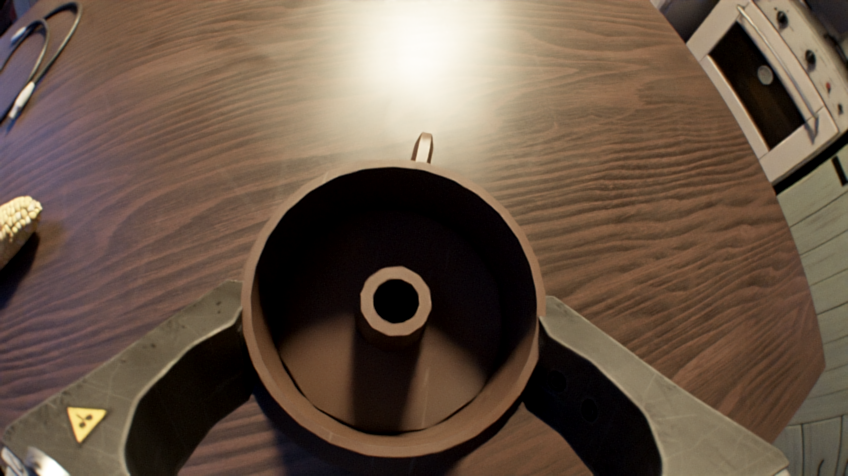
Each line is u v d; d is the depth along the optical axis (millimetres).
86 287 199
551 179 275
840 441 502
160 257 216
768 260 290
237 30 286
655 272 263
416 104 280
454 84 292
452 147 272
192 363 77
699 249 277
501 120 286
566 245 259
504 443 211
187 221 227
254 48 281
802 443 682
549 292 246
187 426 74
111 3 288
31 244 197
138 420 56
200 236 225
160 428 64
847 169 509
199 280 216
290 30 292
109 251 211
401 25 308
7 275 183
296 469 190
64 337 184
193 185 236
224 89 264
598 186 280
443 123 277
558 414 96
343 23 301
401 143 267
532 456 210
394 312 229
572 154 286
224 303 94
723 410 233
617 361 87
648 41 364
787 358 258
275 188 243
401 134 269
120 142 237
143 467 52
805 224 681
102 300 199
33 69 239
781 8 585
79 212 214
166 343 75
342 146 260
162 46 272
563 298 246
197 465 179
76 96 244
